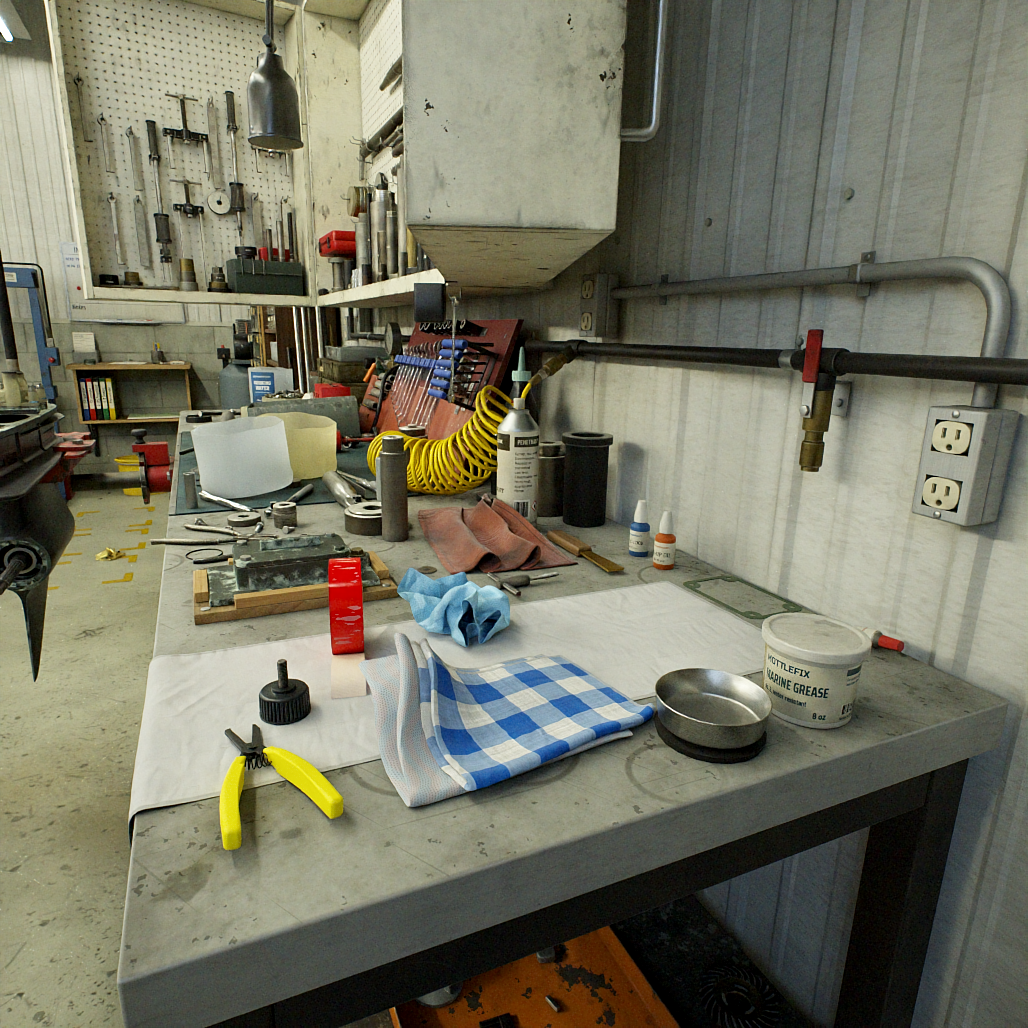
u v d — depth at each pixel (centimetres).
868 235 72.8
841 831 57.8
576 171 54.4
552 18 51.6
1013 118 59.3
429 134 53.3
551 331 138.6
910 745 56.5
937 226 66.1
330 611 62.4
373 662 55.9
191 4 224.9
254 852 42.0
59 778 189.7
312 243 248.8
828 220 76.6
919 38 65.9
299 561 80.0
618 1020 83.7
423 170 54.0
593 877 45.2
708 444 98.3
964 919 69.9
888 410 72.5
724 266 92.3
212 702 58.5
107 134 220.7
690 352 92.6
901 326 70.3
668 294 100.4
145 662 256.1
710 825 48.7
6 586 127.1
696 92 93.8
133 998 34.1
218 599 75.7
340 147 243.1
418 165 53.9
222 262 247.0
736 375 92.4
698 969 91.0
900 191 69.2
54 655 260.2
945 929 71.9
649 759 51.9
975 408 61.6
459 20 51.4
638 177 107.6
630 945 94.4
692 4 93.7
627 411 116.5
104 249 227.1
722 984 85.6
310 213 246.1
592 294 113.4
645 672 65.1
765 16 82.6
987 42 60.4
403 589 75.6
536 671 63.3
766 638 57.7
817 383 73.9
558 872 43.8
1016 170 59.5
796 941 91.6
